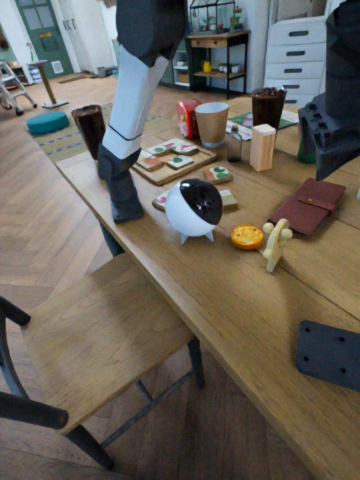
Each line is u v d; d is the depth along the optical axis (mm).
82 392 606
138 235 546
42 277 1541
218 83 4358
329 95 314
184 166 729
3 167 2884
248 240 480
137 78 399
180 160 745
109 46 6829
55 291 1448
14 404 448
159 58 397
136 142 529
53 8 6694
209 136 801
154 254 498
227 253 478
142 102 438
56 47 7126
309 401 293
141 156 797
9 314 715
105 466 813
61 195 2257
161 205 595
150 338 687
